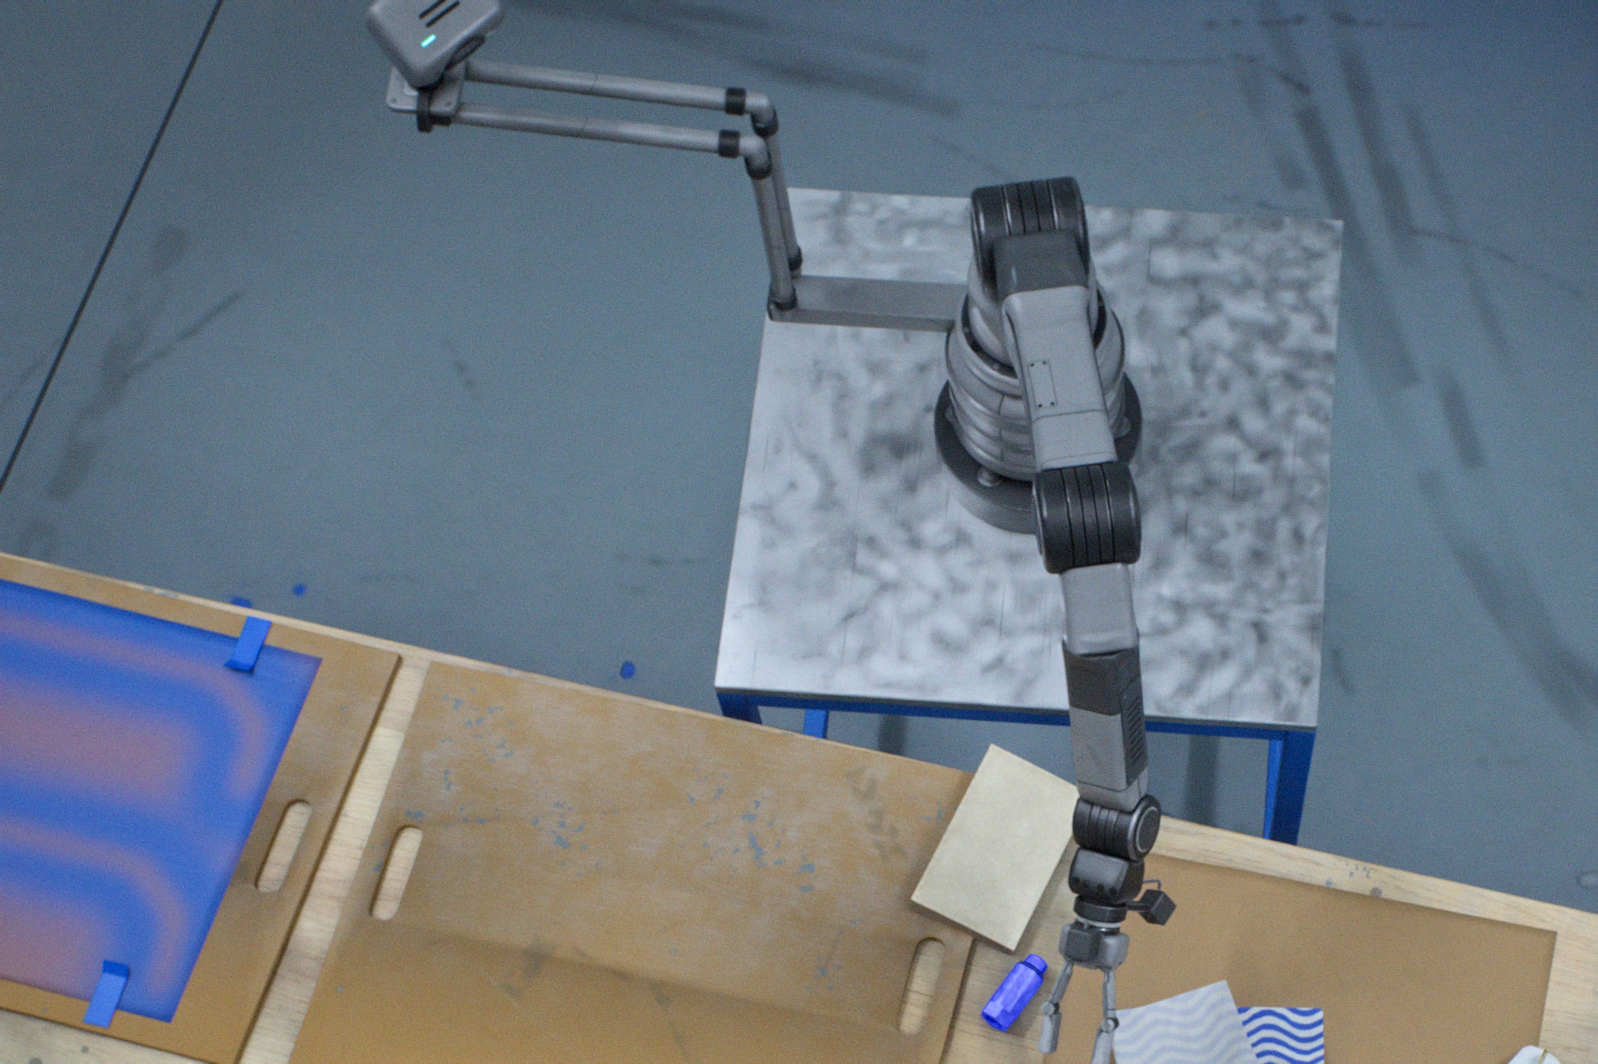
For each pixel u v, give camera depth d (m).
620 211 3.661
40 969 2.476
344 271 3.630
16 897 2.502
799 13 3.777
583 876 2.506
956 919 2.464
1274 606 2.583
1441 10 3.771
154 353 3.587
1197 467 2.638
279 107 3.726
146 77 3.746
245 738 2.558
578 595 3.454
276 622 2.612
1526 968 2.476
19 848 2.519
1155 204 3.659
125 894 2.502
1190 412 2.660
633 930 2.486
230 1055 2.446
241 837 2.522
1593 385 3.554
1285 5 3.776
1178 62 3.742
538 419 3.547
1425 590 3.448
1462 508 3.490
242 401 3.560
